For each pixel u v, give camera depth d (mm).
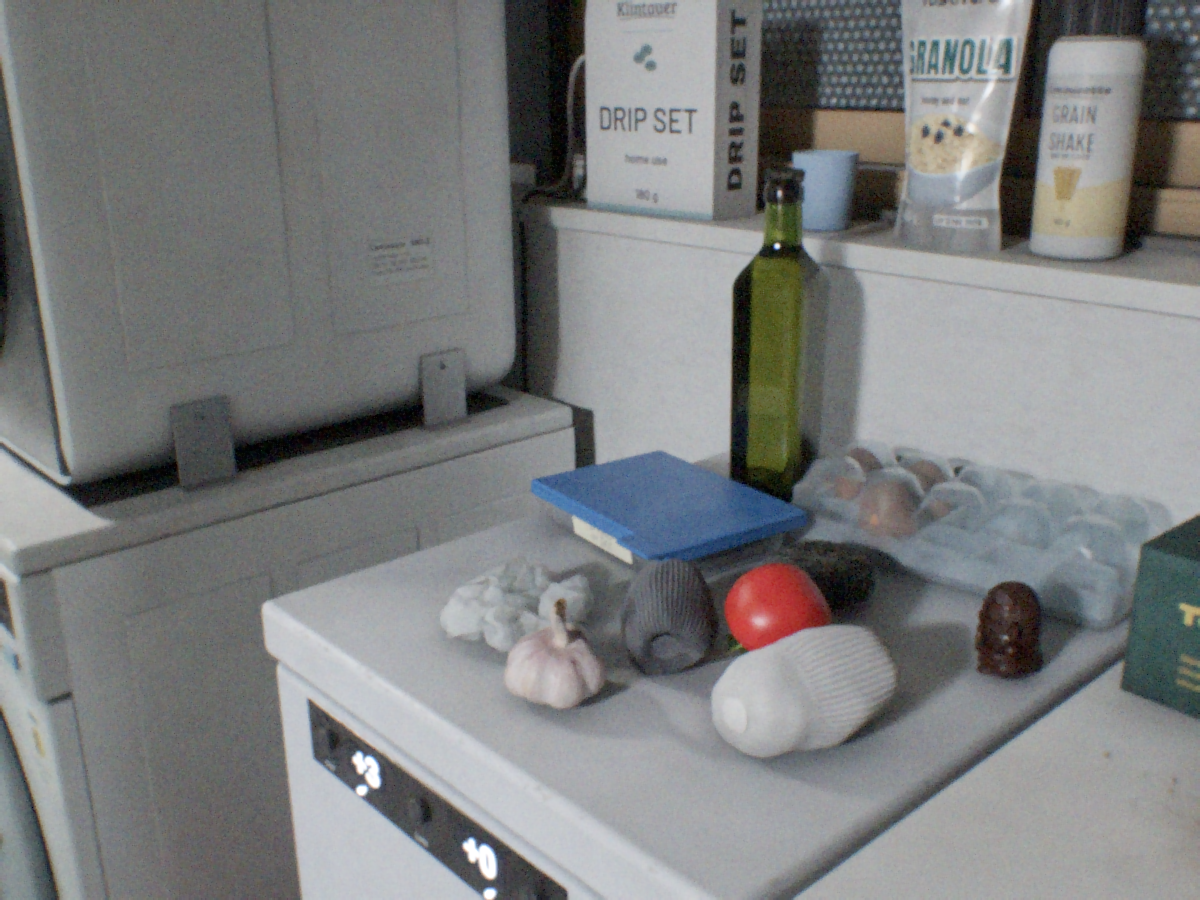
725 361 1123
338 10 1004
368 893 791
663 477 937
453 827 678
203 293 980
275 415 1055
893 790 593
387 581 840
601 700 680
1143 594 614
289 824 1117
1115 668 658
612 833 564
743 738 614
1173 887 484
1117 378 842
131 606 961
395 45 1048
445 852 693
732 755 625
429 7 1062
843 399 1029
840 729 611
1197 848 507
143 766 1001
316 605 804
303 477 1045
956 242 937
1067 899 478
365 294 1085
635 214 1173
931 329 948
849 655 624
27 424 992
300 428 1091
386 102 1055
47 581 910
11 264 927
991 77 896
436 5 1066
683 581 711
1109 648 735
